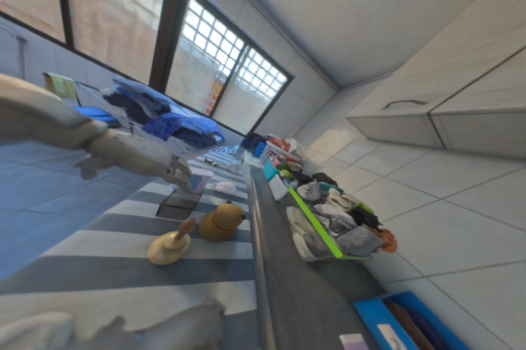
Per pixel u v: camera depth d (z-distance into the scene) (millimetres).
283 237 397
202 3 946
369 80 1032
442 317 316
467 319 293
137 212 289
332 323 242
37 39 925
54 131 110
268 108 1485
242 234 381
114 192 965
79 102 1095
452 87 340
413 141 528
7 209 627
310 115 1529
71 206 761
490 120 287
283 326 202
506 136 302
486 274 302
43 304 146
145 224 275
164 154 195
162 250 227
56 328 119
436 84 376
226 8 919
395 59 801
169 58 1132
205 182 418
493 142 336
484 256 314
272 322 211
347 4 671
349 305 295
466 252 335
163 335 83
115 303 170
